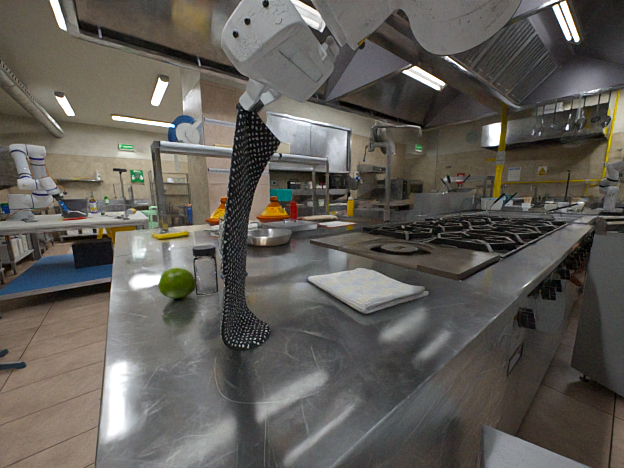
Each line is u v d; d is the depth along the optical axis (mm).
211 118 2874
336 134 4594
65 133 6149
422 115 3765
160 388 307
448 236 1253
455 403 402
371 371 333
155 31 1713
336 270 769
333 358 360
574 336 1911
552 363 1615
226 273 313
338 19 252
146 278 714
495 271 774
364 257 920
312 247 1100
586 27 2088
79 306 2521
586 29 2118
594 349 1383
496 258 893
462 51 238
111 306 536
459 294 579
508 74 2476
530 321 692
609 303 1314
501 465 381
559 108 4819
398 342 396
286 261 877
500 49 2137
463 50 236
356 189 5346
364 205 2938
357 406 278
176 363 353
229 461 222
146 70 3660
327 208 2441
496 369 537
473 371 439
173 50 1852
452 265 781
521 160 5614
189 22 1735
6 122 5562
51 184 2525
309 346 388
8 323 2198
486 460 389
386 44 1685
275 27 217
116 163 6814
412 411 299
